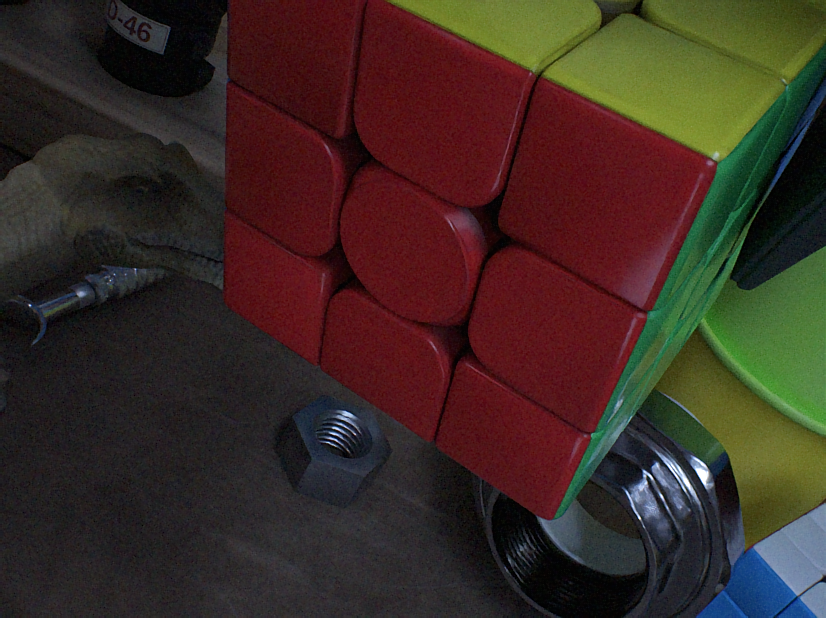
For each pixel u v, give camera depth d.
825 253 0.298
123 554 0.249
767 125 0.084
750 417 0.325
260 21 0.097
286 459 0.294
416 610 0.275
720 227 0.095
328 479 0.286
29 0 0.381
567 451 0.103
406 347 0.111
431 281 0.102
